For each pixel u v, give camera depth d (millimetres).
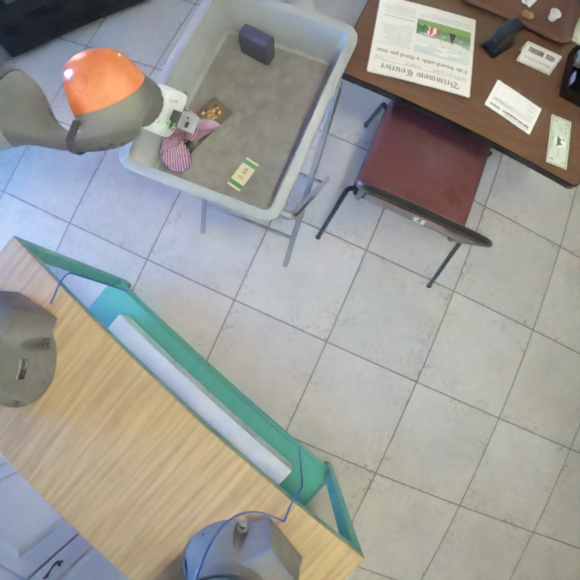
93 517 961
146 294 1867
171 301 1864
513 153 1162
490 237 1896
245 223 1896
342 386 1835
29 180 1914
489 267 1883
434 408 1827
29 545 1189
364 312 1863
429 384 1837
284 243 1889
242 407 1679
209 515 964
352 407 1827
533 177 1924
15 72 673
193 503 967
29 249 1048
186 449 978
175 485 970
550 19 1194
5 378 846
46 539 1258
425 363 1846
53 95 1955
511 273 1882
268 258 1883
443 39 1184
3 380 842
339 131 1937
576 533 1770
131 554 953
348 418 1823
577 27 1205
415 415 1824
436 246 1891
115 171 1917
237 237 1890
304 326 1857
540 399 1830
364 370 1841
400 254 1887
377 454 1809
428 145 1455
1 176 1916
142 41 1981
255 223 1719
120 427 982
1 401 916
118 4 1904
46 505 1445
